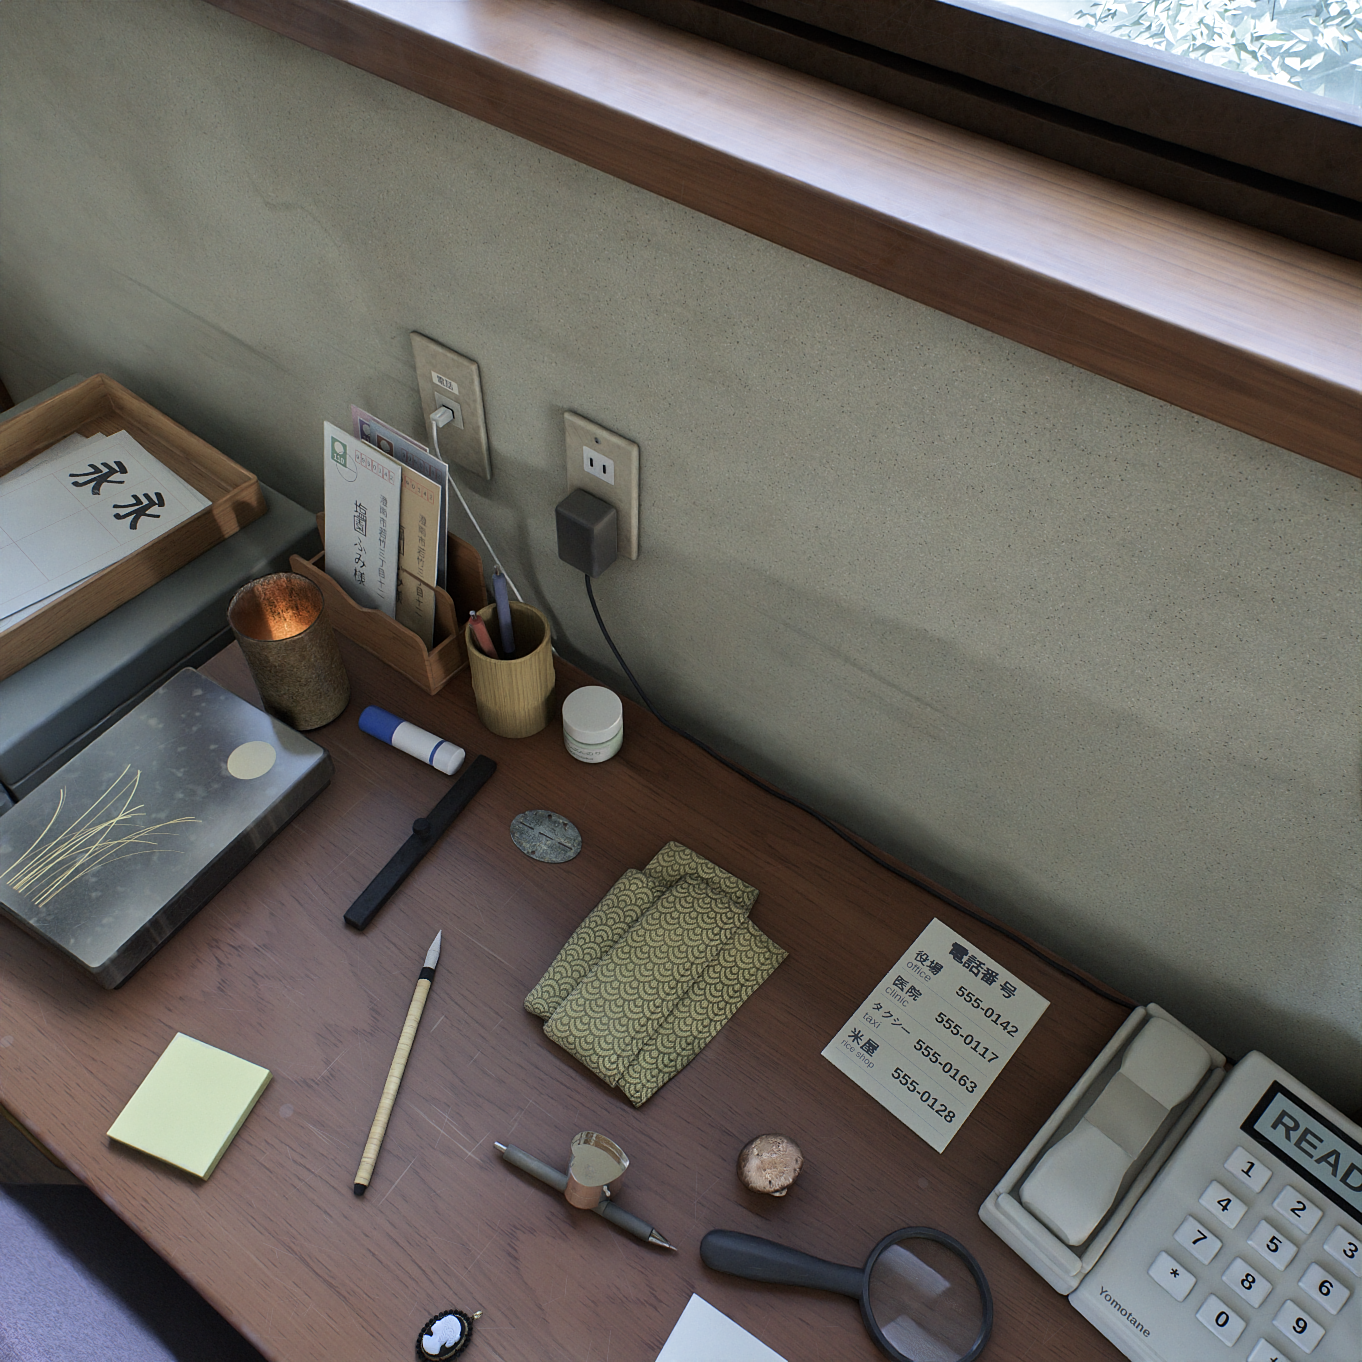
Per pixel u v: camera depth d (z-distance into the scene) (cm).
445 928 99.8
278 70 92.8
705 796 109.0
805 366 79.7
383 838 105.0
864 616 92.3
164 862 97.2
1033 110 68.3
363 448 106.0
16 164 127.7
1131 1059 87.9
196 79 99.7
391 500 106.9
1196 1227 81.8
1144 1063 87.5
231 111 99.6
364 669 117.0
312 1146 88.4
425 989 95.3
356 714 113.5
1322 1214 81.4
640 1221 84.9
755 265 76.9
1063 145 67.9
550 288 89.9
